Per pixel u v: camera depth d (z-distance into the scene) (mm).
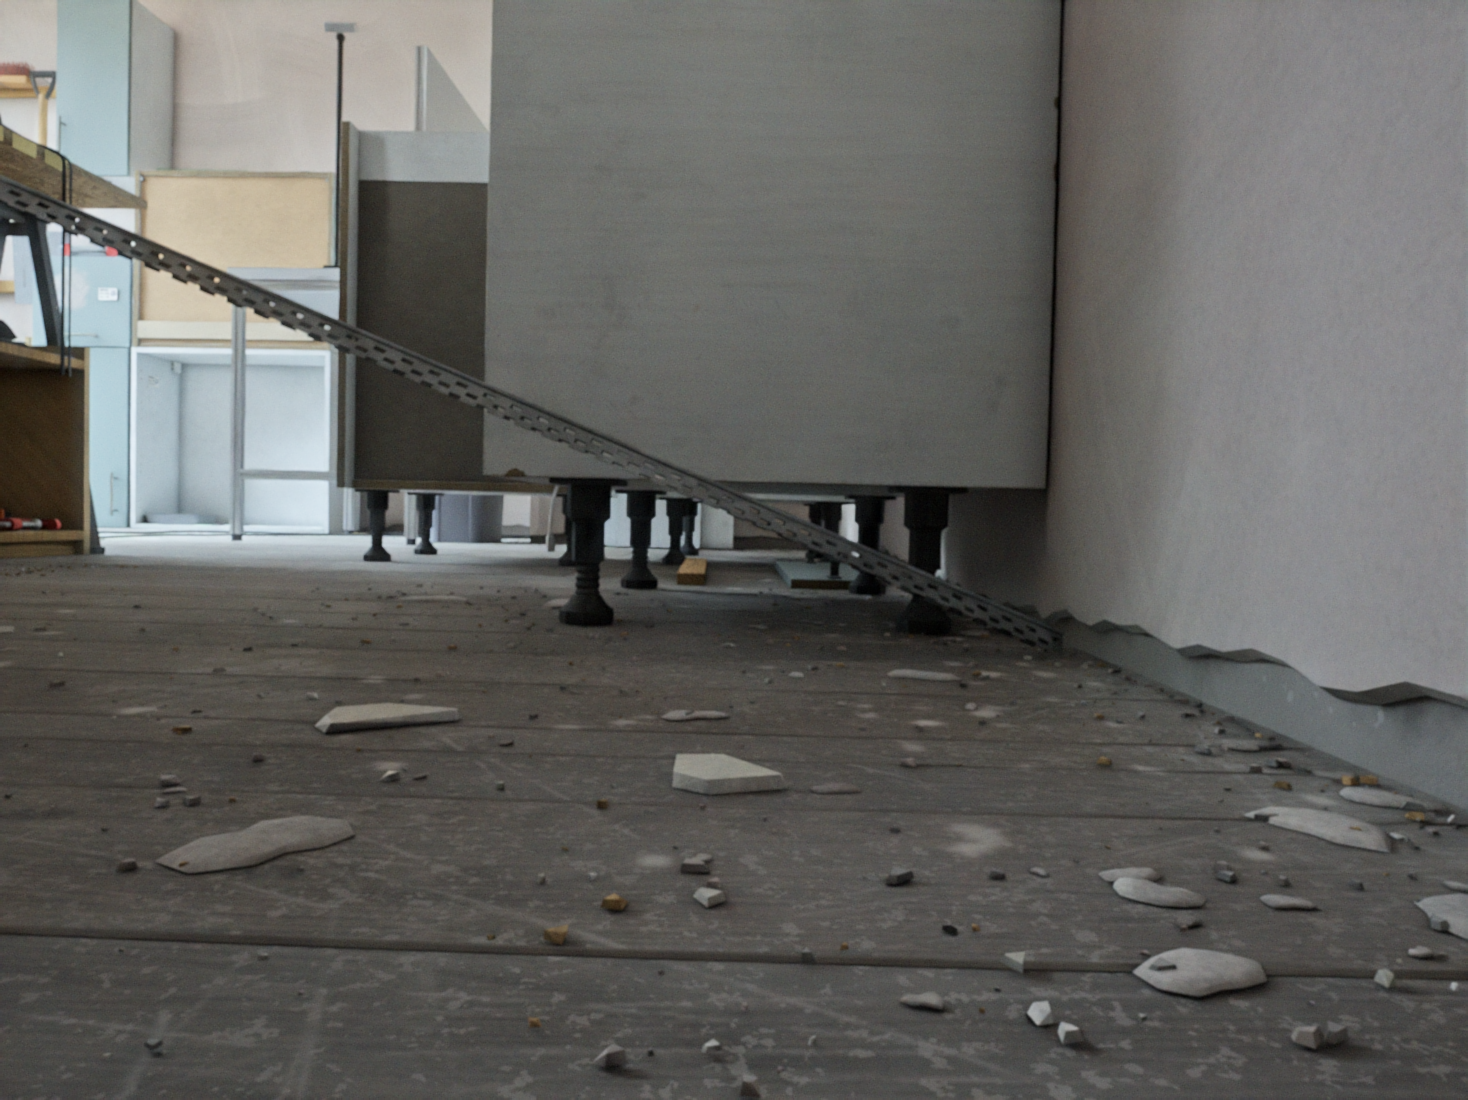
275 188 4026
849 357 1013
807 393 1015
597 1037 231
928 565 1049
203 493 4380
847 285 1011
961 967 275
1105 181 871
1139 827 398
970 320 1010
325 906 302
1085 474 907
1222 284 647
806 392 1015
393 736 528
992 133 1003
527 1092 208
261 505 4377
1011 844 375
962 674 783
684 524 2810
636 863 345
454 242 2060
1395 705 483
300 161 4368
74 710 569
